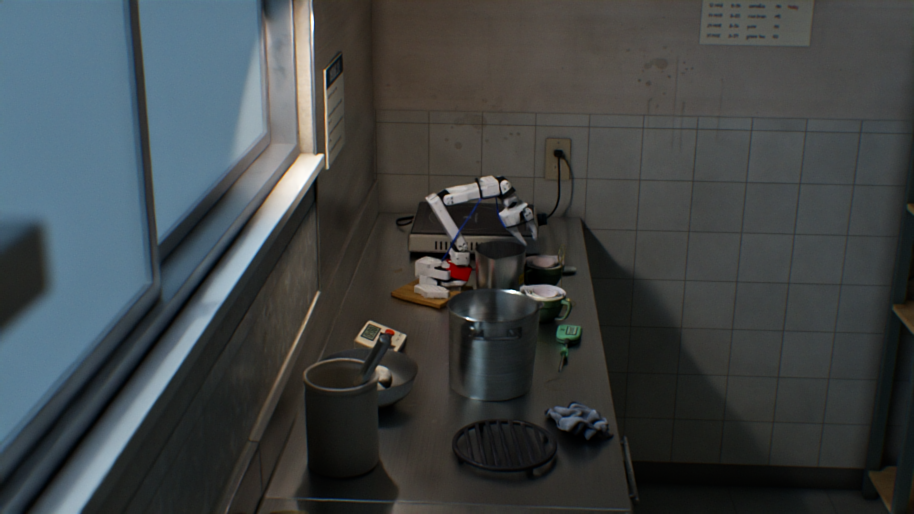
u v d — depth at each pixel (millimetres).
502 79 3136
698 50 3087
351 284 2707
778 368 3379
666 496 3450
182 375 1328
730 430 3453
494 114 3167
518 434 2000
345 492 1807
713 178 3199
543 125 3171
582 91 3137
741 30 3063
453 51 3117
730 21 3056
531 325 2115
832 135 3145
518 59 3116
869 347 3345
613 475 1868
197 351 1390
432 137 3196
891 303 3248
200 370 1480
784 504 3415
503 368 2100
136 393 1247
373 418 1849
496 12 3078
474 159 3212
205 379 1501
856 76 3091
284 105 2239
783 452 3469
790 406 3418
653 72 3112
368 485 1828
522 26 3087
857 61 3078
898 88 3097
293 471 1868
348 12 2659
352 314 2525
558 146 3182
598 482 1846
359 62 2871
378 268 2817
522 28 3089
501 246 2616
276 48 2203
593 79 3125
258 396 1823
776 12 3043
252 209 1887
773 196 3209
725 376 3395
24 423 1057
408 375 2146
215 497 1567
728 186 3205
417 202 3260
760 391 3406
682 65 3102
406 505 1773
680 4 3050
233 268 1637
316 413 1821
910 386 3079
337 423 1814
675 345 3370
